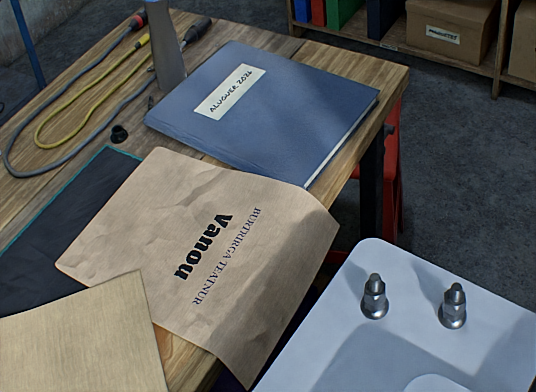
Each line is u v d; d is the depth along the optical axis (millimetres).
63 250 777
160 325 679
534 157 1900
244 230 766
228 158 842
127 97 989
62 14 2922
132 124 949
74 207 831
